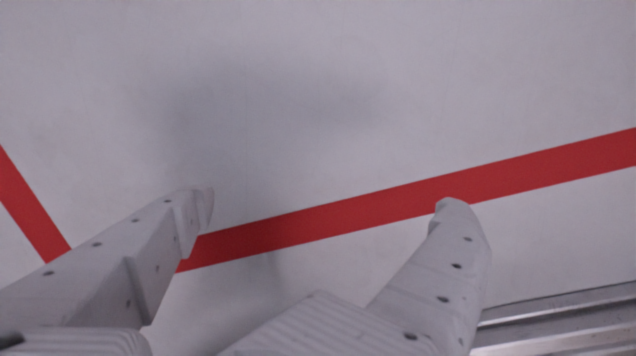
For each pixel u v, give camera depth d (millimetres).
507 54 201
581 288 260
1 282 278
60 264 76
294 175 234
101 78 215
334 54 204
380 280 264
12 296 67
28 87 218
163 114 222
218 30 202
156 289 88
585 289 261
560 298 259
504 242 248
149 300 85
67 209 251
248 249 258
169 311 284
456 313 64
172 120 223
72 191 245
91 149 233
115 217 252
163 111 221
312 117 219
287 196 240
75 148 233
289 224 249
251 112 219
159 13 199
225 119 221
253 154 230
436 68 205
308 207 243
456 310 65
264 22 199
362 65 206
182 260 264
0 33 207
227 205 245
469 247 81
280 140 225
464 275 73
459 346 59
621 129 215
